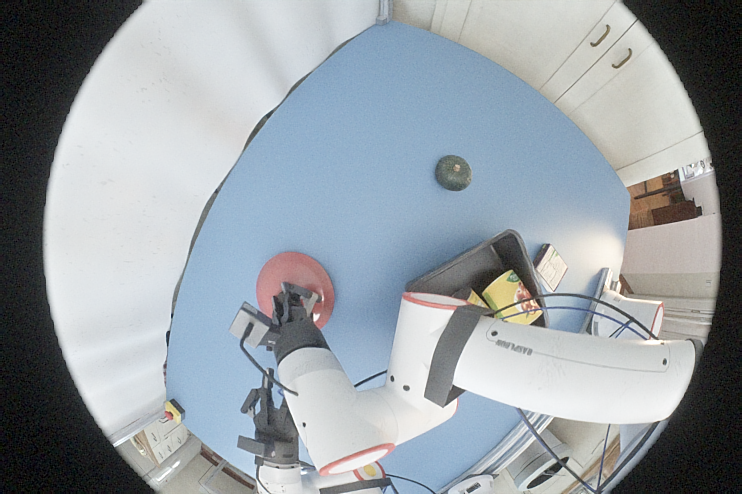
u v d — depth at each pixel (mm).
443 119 444
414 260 420
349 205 427
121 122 104
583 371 90
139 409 202
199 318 405
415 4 488
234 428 378
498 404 394
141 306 284
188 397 381
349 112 443
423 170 434
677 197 1044
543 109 454
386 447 135
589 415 69
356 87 450
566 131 451
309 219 425
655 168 297
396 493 193
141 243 254
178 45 118
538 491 401
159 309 355
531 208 430
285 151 436
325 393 173
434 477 370
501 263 417
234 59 244
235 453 365
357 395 190
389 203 428
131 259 229
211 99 271
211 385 390
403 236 423
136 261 245
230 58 235
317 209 426
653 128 206
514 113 450
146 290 297
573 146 447
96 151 77
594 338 107
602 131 443
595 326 357
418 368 195
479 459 376
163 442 401
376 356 406
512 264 377
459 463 376
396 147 437
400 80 452
